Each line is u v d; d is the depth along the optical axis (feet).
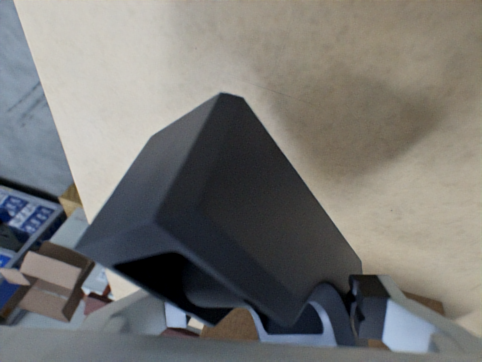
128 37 0.495
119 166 0.761
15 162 6.107
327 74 0.464
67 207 6.074
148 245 0.206
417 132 0.501
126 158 0.731
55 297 5.444
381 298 0.308
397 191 0.607
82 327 0.268
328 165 0.599
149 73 0.537
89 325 0.270
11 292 5.841
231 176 0.233
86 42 0.520
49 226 6.088
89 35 0.509
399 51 0.417
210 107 0.273
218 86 0.524
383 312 0.312
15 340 0.221
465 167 0.529
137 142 0.679
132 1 0.451
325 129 0.538
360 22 0.402
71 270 4.945
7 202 6.289
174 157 0.237
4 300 5.711
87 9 0.476
